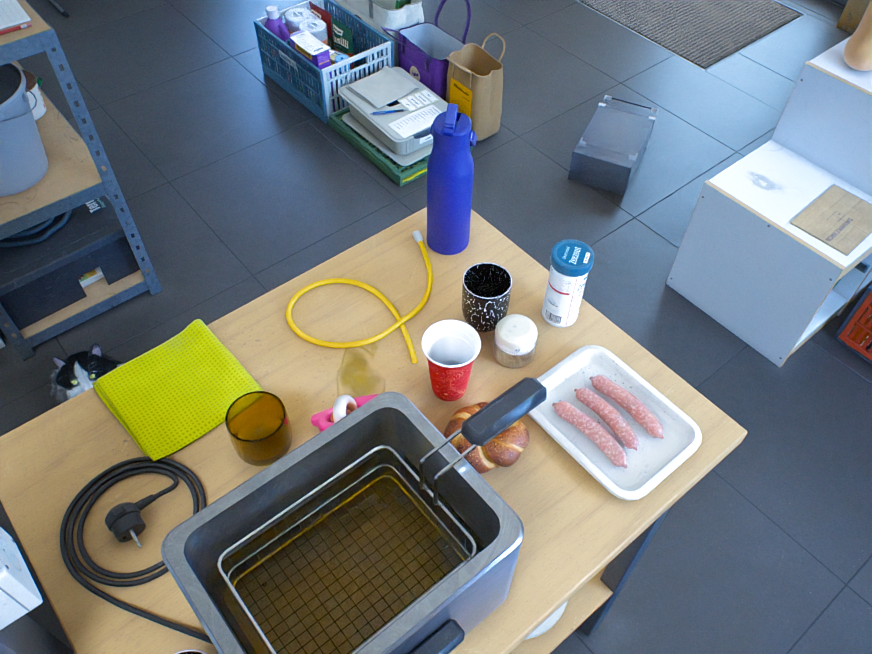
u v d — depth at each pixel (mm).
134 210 2619
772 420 2105
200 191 2688
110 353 2221
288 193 2688
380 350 1115
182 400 1047
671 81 3180
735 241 2116
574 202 2679
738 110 3053
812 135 2120
